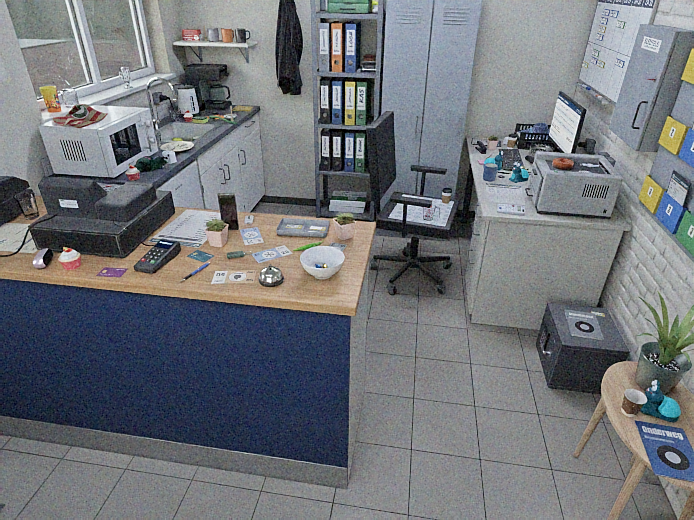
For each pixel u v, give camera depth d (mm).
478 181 2903
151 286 1513
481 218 2686
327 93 3472
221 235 1704
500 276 2670
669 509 1859
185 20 3689
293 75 3606
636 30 2526
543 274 2619
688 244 1851
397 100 3248
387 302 3044
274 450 1870
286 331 1533
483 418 2240
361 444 2108
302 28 3581
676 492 1842
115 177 2476
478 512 1843
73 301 1622
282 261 1653
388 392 2377
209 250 1716
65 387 1880
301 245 1754
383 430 2175
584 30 3291
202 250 1715
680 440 1543
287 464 1897
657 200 2116
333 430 1749
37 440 2108
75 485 1926
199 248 1728
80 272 1580
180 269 1601
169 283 1527
